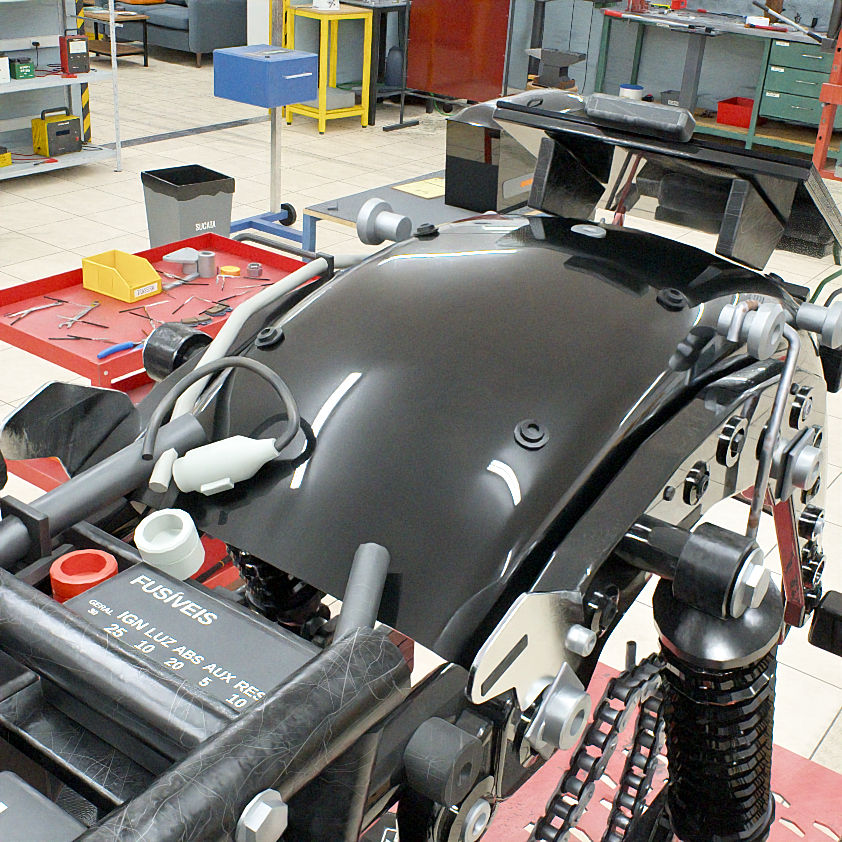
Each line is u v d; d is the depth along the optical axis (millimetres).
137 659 404
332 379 590
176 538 524
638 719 784
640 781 792
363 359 596
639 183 827
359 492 541
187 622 490
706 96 9010
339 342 612
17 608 428
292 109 8344
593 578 511
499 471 536
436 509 529
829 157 8595
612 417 569
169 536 539
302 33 8522
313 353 611
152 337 707
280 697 384
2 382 4198
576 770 702
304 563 532
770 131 8342
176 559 525
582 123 763
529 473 537
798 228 791
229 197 5277
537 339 597
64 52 6521
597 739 701
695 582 521
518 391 568
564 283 642
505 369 579
